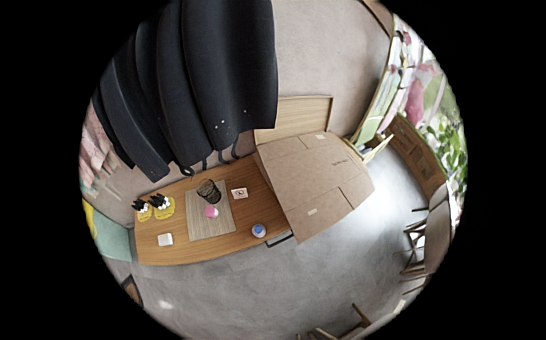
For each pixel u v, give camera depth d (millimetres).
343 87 545
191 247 326
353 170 448
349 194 358
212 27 103
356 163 495
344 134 1035
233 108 353
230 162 604
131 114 130
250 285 495
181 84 173
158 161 259
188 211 417
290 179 412
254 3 76
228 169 576
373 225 740
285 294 458
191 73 167
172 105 188
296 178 413
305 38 264
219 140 366
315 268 579
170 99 174
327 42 288
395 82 491
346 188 375
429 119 718
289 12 154
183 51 118
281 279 536
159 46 62
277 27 208
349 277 487
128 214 390
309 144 535
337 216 311
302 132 650
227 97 298
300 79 424
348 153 555
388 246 571
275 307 383
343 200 343
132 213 419
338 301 358
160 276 328
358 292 366
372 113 728
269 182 432
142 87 110
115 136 101
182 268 468
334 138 642
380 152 1391
